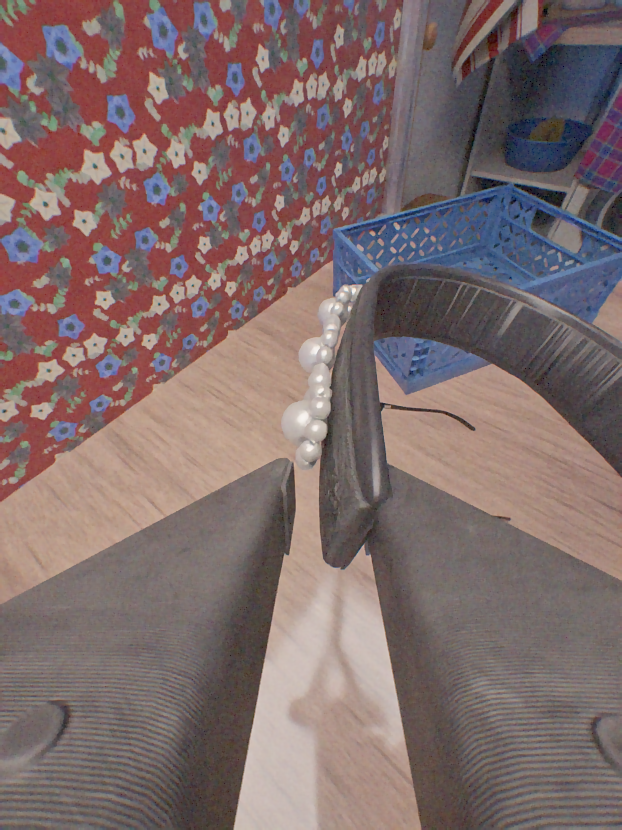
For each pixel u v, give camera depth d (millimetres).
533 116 1830
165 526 60
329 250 710
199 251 483
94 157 346
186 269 481
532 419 466
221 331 585
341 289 151
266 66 435
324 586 357
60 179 334
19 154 306
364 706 300
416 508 64
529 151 1534
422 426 469
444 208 584
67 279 377
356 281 533
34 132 307
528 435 451
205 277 510
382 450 74
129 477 447
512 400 486
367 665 316
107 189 367
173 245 450
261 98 449
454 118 1379
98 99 329
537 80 1743
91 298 404
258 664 52
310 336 592
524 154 1555
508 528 56
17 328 364
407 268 166
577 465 422
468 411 479
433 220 600
